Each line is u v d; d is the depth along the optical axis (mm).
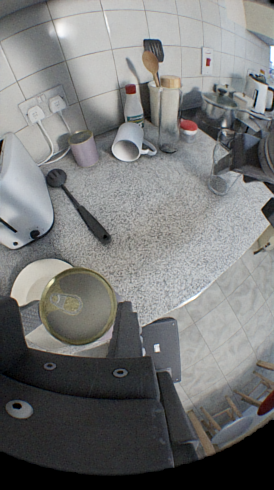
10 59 253
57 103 405
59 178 468
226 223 323
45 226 370
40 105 406
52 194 464
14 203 279
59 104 410
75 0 162
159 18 261
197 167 422
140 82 474
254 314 756
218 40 339
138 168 455
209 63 442
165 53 392
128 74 436
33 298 310
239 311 818
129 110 480
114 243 354
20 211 298
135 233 357
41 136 495
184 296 268
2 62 247
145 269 312
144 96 528
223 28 270
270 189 330
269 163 127
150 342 703
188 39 344
